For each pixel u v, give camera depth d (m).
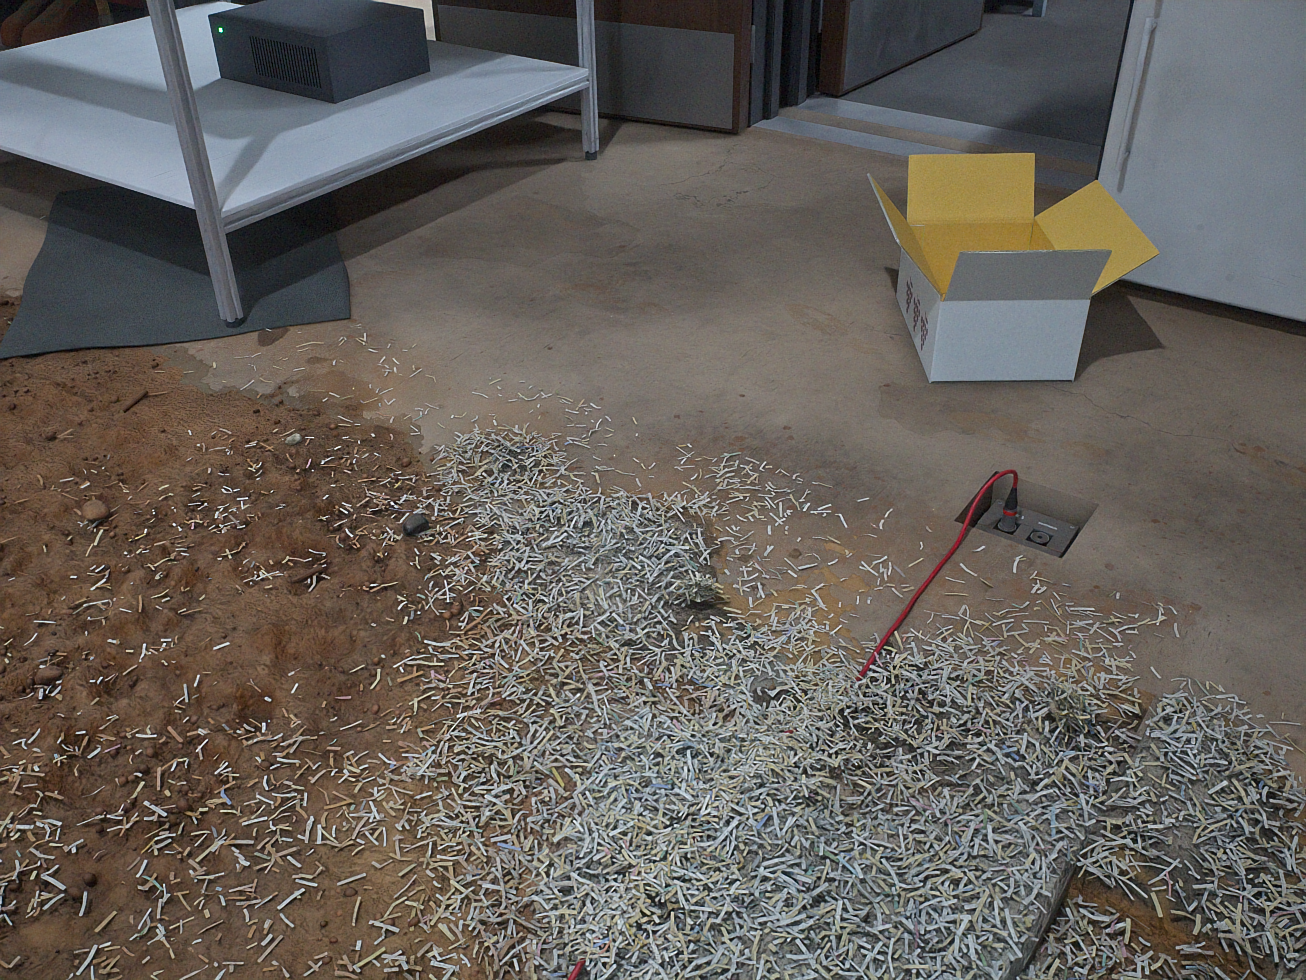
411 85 2.819
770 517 1.768
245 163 2.384
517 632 1.539
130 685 1.477
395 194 2.870
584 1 2.839
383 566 1.648
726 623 1.573
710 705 1.444
